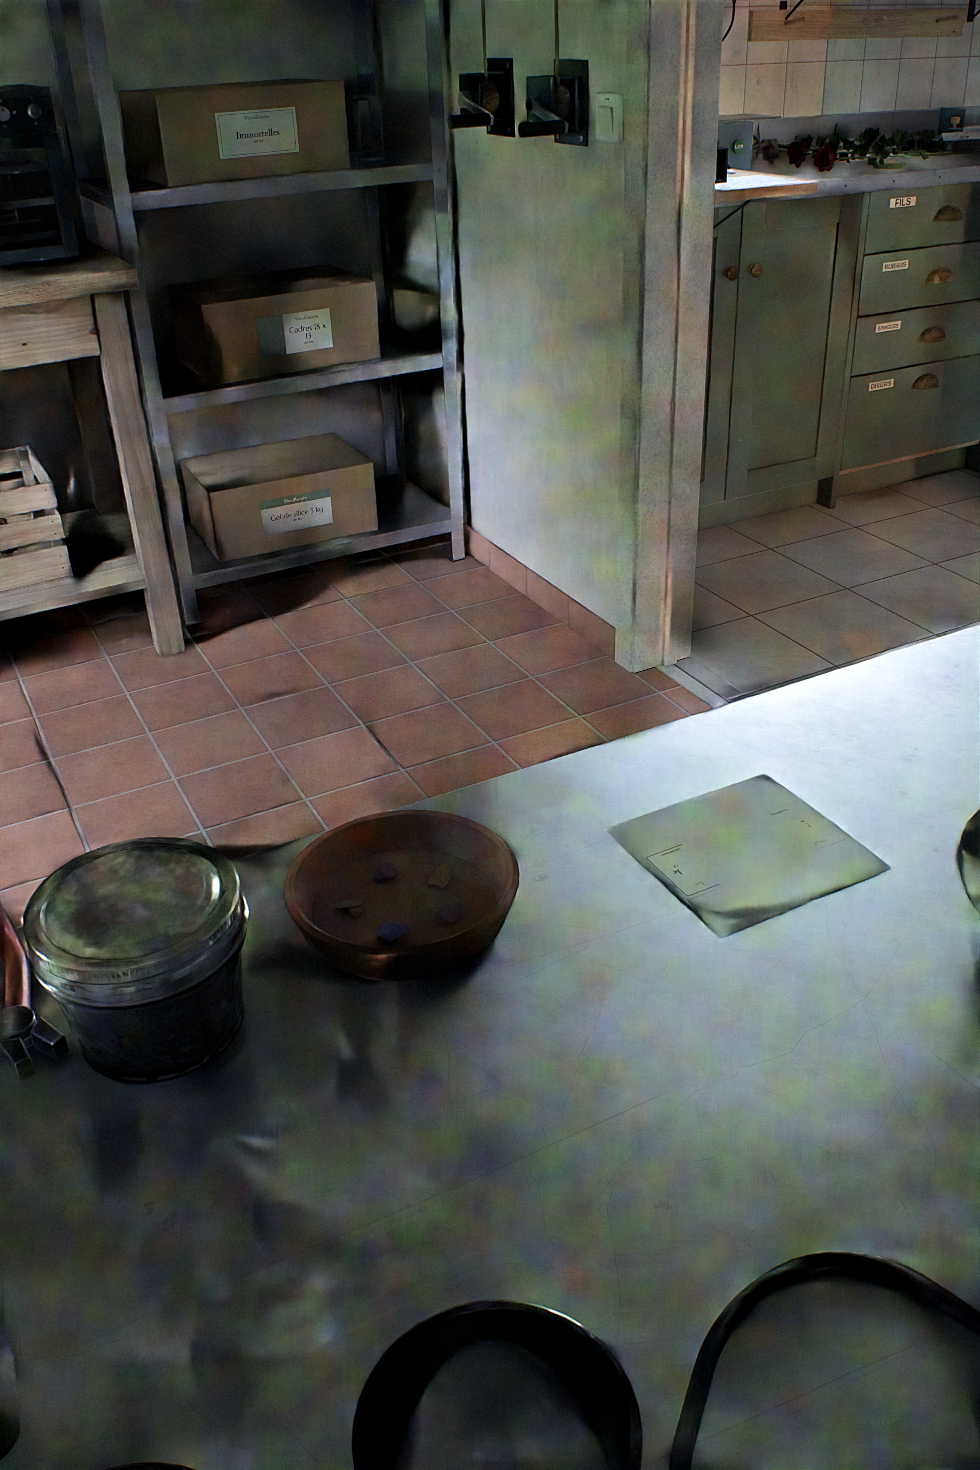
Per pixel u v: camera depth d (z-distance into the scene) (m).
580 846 0.618
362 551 3.310
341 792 2.297
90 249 2.598
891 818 0.629
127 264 2.407
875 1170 0.440
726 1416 0.364
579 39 2.202
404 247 3.119
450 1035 0.507
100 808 2.277
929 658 0.778
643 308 2.259
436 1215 0.431
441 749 2.417
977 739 0.692
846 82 3.605
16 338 2.357
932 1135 0.453
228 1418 0.368
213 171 2.541
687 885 0.586
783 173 3.018
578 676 2.658
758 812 0.636
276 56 2.851
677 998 0.521
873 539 3.269
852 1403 0.365
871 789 0.652
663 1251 0.415
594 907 0.576
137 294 2.550
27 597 2.636
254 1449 0.360
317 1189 0.442
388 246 3.193
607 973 0.536
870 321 3.223
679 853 0.608
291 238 3.066
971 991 0.518
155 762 2.411
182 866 0.498
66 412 3.003
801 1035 0.500
